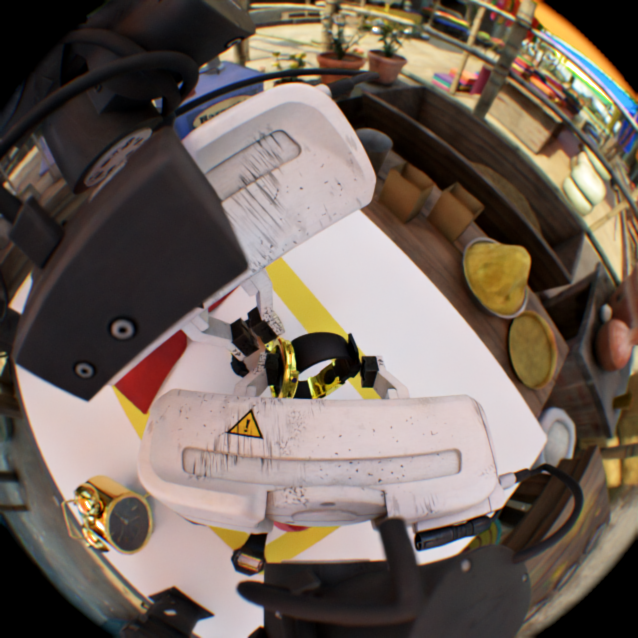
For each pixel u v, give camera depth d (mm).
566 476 83
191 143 82
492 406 325
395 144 918
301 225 126
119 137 69
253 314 166
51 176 289
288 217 122
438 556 250
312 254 370
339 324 343
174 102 75
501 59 605
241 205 112
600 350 552
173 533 234
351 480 116
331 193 122
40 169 306
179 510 97
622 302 567
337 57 812
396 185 572
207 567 222
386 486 111
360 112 1014
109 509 163
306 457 123
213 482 105
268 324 160
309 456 124
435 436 133
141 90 57
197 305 57
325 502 96
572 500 262
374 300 357
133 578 180
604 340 535
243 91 472
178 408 137
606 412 544
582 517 242
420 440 132
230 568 227
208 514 94
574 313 978
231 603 200
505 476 118
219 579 217
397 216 639
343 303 352
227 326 166
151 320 53
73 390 51
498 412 323
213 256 51
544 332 585
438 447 128
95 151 64
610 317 621
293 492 99
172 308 54
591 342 620
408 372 331
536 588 180
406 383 327
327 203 124
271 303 153
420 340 346
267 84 1751
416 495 106
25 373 258
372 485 114
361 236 386
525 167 817
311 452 126
